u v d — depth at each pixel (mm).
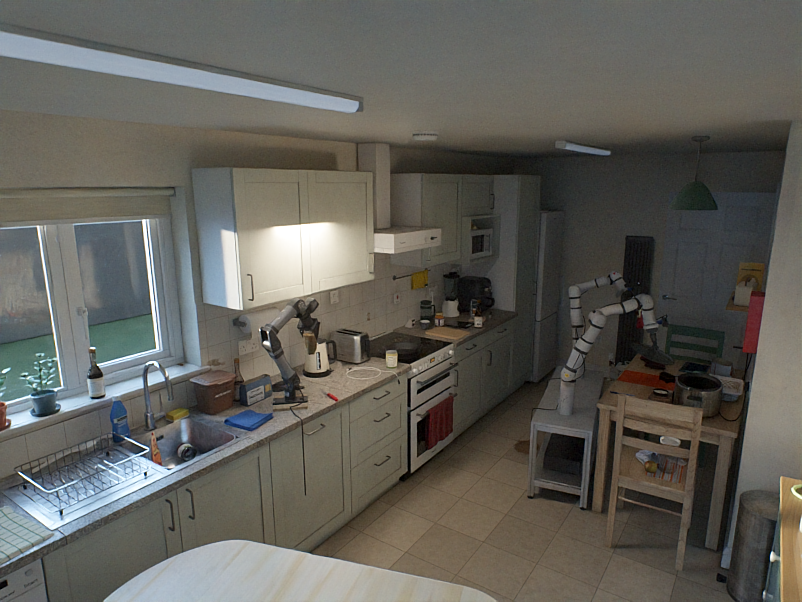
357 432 3219
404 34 1021
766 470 2761
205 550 1991
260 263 2768
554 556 3042
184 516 2264
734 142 3726
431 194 4070
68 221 2375
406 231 3656
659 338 5366
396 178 4074
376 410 3345
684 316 5201
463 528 3292
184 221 2761
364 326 4079
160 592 1786
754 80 1481
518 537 3207
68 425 2380
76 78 1447
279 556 1958
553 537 3206
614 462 3032
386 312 4297
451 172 4893
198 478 2299
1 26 942
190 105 1944
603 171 5494
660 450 2870
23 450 2243
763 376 2693
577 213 5718
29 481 1975
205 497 2350
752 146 4135
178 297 2915
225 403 2826
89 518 1922
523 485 3760
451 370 4047
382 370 3444
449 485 3763
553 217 5395
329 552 3080
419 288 4665
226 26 969
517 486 3748
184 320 2923
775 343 2639
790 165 2479
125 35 1028
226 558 1948
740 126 2678
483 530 3272
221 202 2638
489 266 5089
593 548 3108
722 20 935
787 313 2589
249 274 2685
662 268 5234
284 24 957
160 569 1893
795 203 2494
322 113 2165
